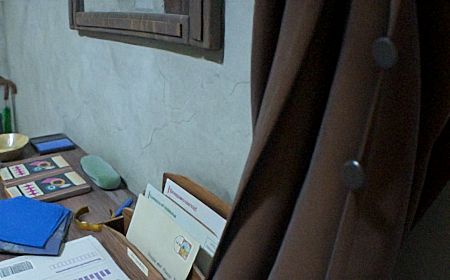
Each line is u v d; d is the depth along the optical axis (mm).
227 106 508
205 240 537
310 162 250
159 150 723
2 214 762
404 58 146
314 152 230
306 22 184
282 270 264
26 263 660
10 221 739
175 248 547
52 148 1080
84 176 951
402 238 233
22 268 648
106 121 912
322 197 220
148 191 660
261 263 294
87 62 918
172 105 638
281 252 268
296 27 194
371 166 181
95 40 840
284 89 214
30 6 1242
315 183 225
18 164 987
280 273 266
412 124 163
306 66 212
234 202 282
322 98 222
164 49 604
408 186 181
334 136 202
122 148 871
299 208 244
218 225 565
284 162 250
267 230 279
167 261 562
